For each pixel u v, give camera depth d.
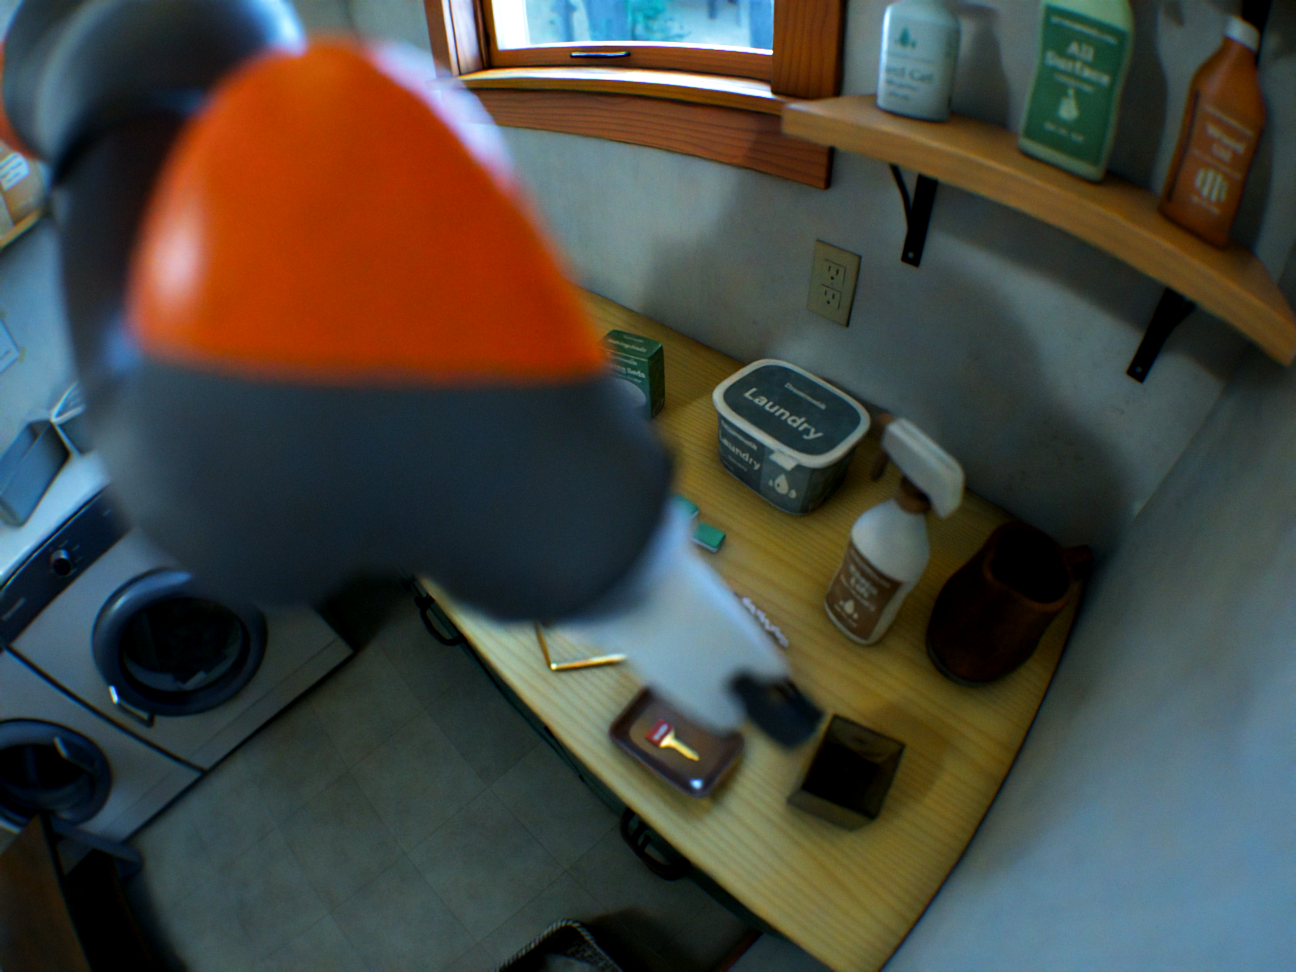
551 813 1.255
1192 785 0.175
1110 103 0.270
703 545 0.262
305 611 0.149
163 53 0.104
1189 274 0.246
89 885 0.751
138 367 0.096
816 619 0.625
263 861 1.082
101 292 0.122
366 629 1.618
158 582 0.902
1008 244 0.518
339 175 0.093
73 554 0.726
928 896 0.402
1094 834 0.242
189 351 0.091
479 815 1.245
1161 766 0.218
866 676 0.573
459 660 1.552
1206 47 0.216
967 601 0.488
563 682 0.586
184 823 1.107
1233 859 0.107
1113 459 0.548
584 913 1.077
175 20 0.101
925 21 0.329
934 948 0.318
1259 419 0.280
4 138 0.120
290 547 0.123
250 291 0.090
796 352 0.860
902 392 0.754
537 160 1.013
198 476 0.103
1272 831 0.093
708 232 0.838
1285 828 0.086
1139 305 0.433
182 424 0.097
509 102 0.932
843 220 0.661
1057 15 0.250
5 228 0.652
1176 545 0.378
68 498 0.710
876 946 0.376
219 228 0.085
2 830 0.810
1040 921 0.222
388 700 1.459
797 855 0.449
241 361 0.094
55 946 0.423
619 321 1.059
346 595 1.703
